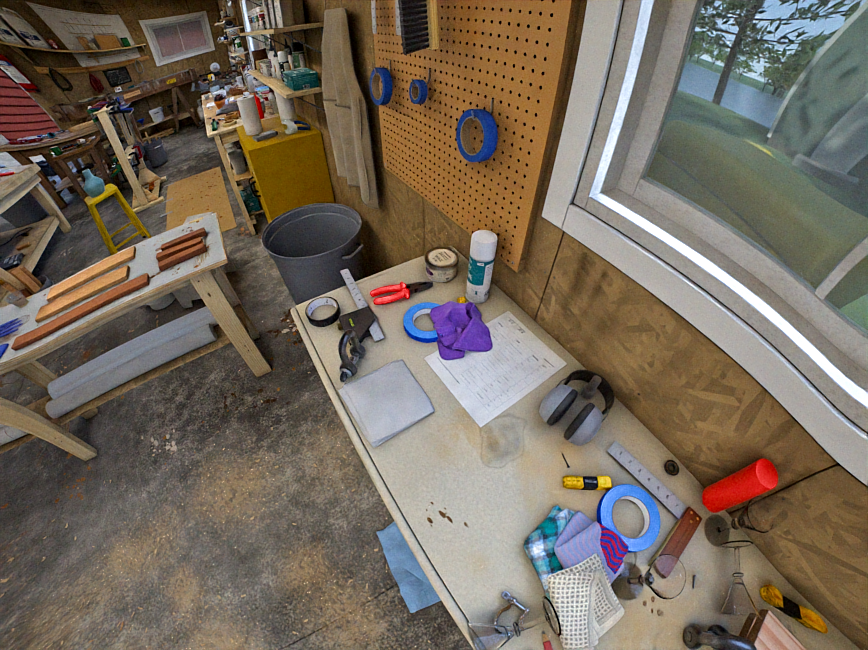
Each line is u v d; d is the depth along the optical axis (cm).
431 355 79.6
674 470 61.2
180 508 126.9
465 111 65.9
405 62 82.0
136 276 111.9
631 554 51.5
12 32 320.6
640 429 68.0
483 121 62.9
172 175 363.4
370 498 137.9
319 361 77.6
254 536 123.6
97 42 358.7
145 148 365.2
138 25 371.5
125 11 355.2
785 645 36.4
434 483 60.2
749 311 41.3
